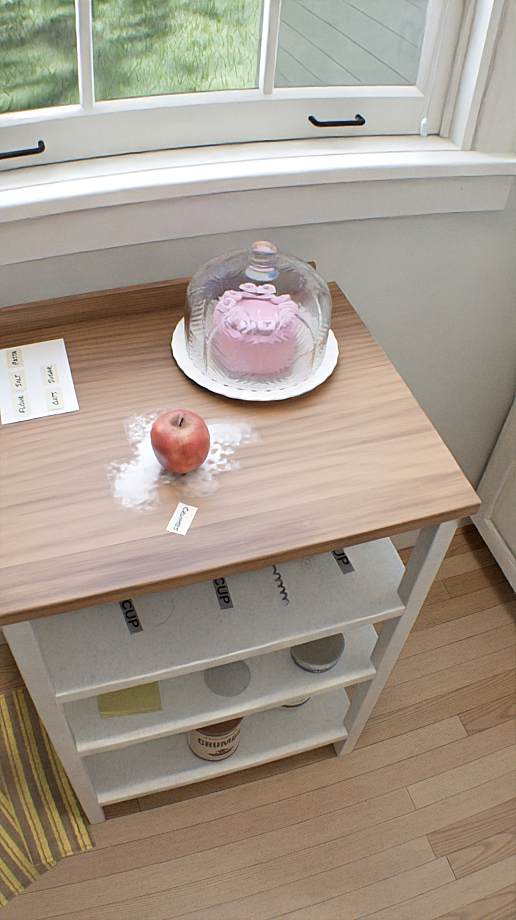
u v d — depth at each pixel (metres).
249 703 1.170
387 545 1.138
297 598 1.065
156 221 1.007
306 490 0.885
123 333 1.057
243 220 1.051
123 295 1.056
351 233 1.149
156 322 1.078
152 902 1.293
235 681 1.177
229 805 1.440
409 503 0.882
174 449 0.836
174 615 1.033
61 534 0.818
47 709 0.953
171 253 1.074
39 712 0.953
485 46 0.960
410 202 1.117
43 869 1.314
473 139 1.080
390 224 1.159
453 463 0.930
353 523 0.857
